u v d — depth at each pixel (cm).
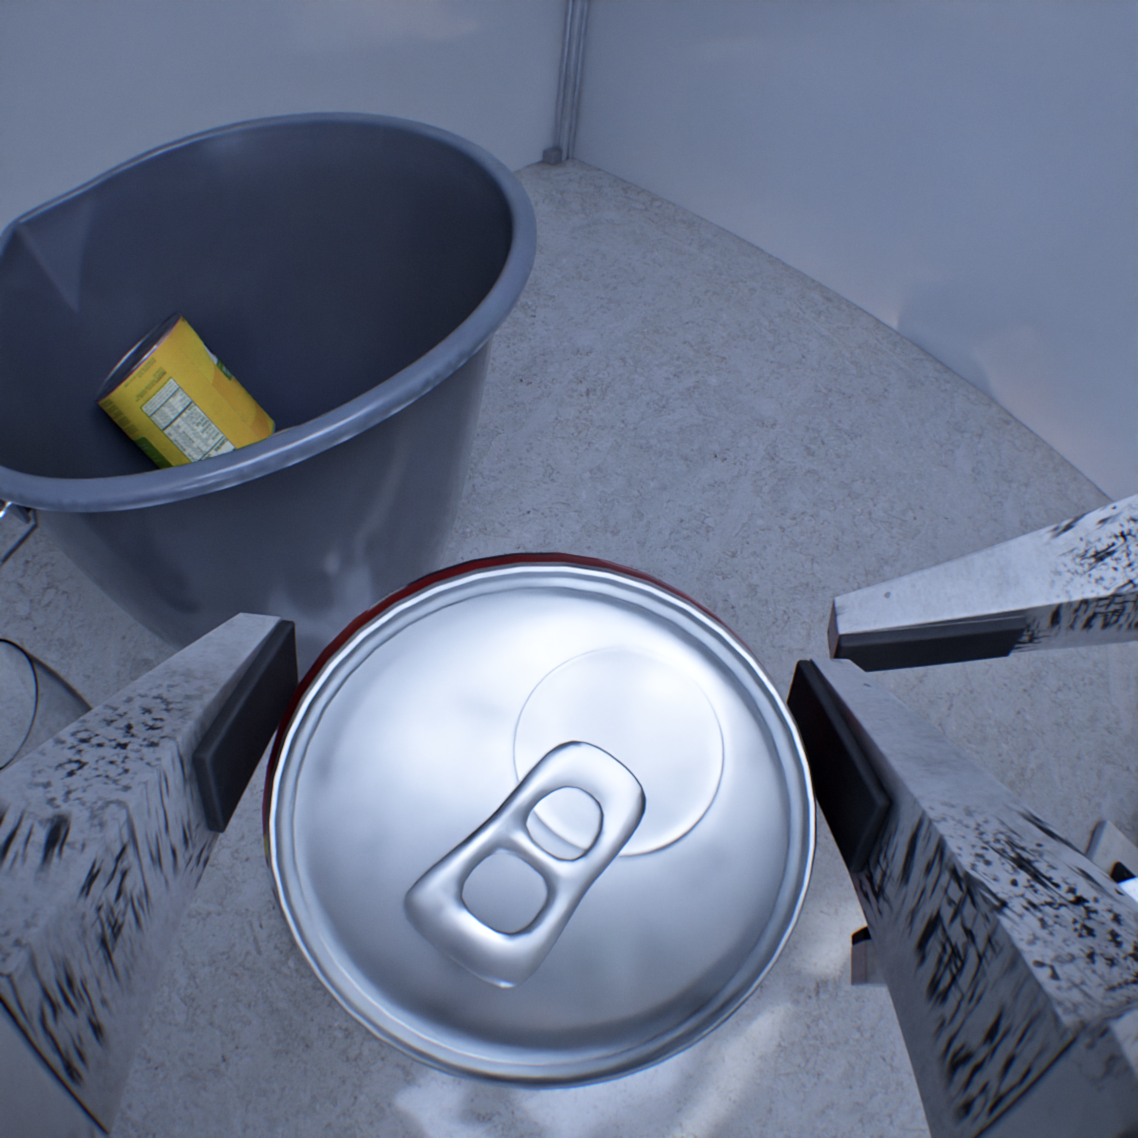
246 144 37.9
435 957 7.5
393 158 38.2
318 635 37.7
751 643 51.7
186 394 39.5
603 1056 7.4
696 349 68.2
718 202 79.3
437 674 8.2
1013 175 51.8
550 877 7.7
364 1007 7.1
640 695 8.3
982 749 48.0
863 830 7.2
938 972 5.4
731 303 73.0
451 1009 7.4
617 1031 7.5
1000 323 63.4
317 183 40.8
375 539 33.0
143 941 5.3
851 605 10.7
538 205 81.0
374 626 7.9
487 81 71.0
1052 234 52.6
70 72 36.1
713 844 8.0
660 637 8.5
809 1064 35.9
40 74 34.0
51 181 41.8
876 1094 34.4
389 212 41.2
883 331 73.7
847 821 7.7
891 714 8.4
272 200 41.4
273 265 45.2
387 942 7.5
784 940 7.5
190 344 39.6
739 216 78.7
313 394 53.6
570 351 66.5
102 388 40.2
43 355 35.1
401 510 32.9
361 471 28.0
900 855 6.7
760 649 51.5
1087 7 33.3
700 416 63.3
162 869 5.9
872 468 62.0
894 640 10.3
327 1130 32.0
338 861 7.7
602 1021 7.5
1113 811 45.1
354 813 7.8
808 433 63.5
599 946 7.7
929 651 10.6
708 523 57.1
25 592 48.9
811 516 58.3
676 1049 7.2
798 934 40.7
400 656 8.2
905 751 7.5
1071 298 55.2
